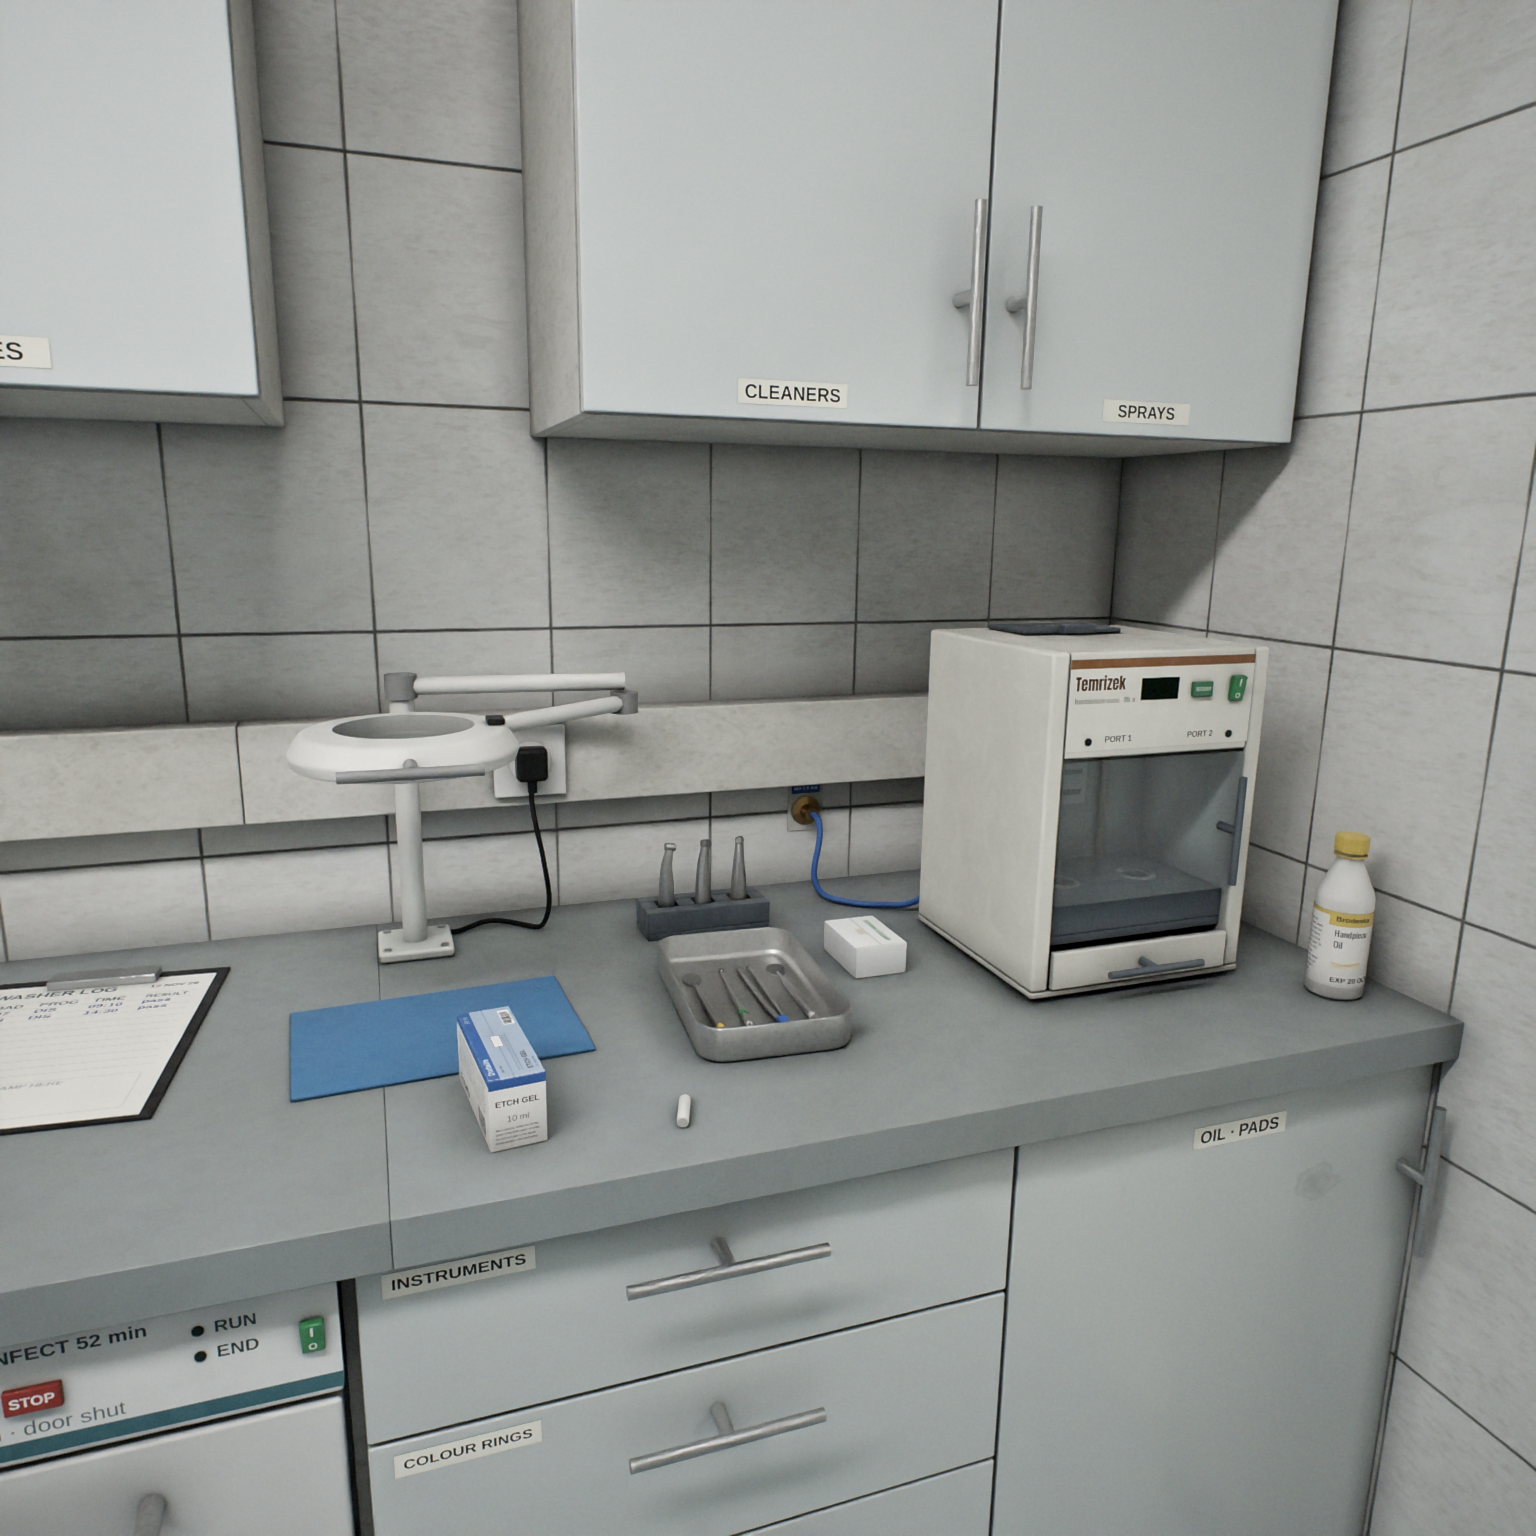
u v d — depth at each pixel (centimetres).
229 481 119.3
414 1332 82.5
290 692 125.7
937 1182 96.0
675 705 138.1
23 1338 71.1
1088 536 156.4
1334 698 124.0
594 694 137.4
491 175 121.7
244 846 127.5
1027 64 106.0
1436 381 110.0
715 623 140.8
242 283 88.2
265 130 113.9
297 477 121.4
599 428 115.5
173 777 119.3
